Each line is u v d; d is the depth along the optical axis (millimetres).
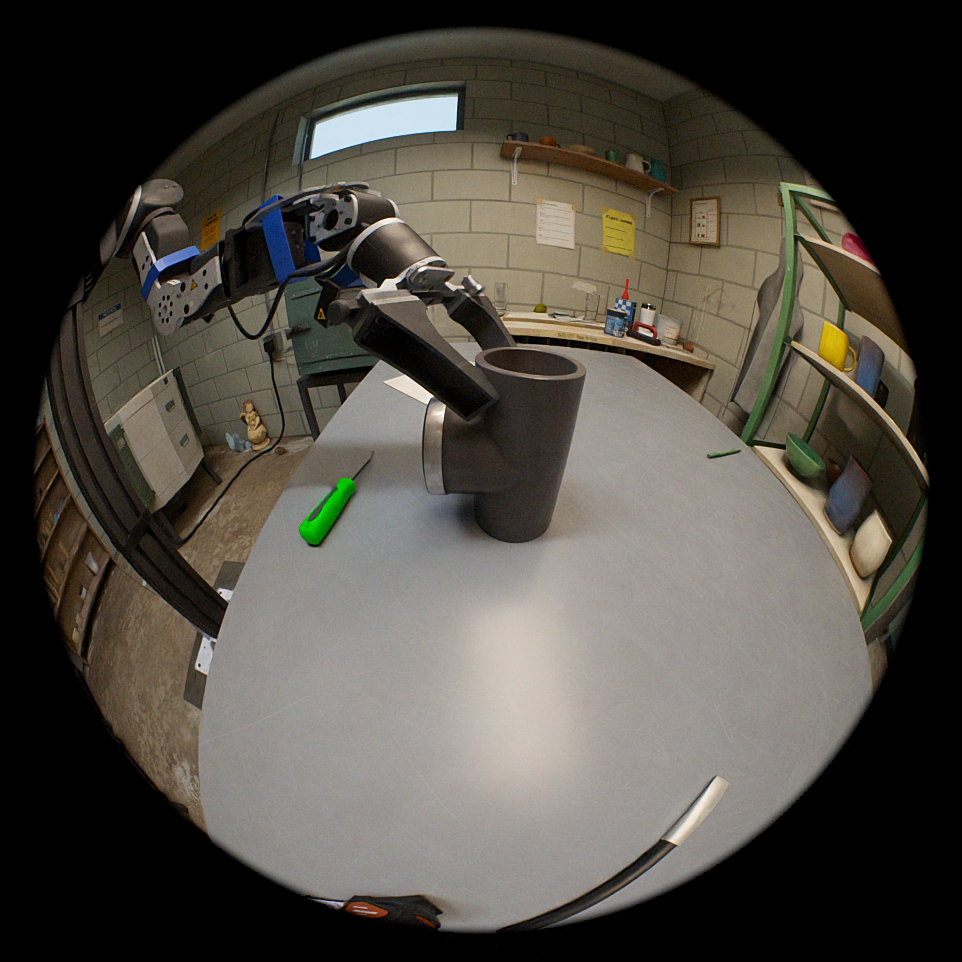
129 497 128
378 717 126
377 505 270
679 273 1030
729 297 744
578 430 395
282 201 90
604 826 59
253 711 103
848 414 277
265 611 169
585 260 1156
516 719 130
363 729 117
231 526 1095
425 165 773
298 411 1662
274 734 96
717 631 157
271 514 251
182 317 126
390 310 119
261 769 69
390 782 91
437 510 268
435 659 161
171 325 121
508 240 1102
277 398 1447
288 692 124
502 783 96
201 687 224
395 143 641
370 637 169
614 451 356
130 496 127
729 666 129
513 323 974
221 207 556
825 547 189
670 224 909
